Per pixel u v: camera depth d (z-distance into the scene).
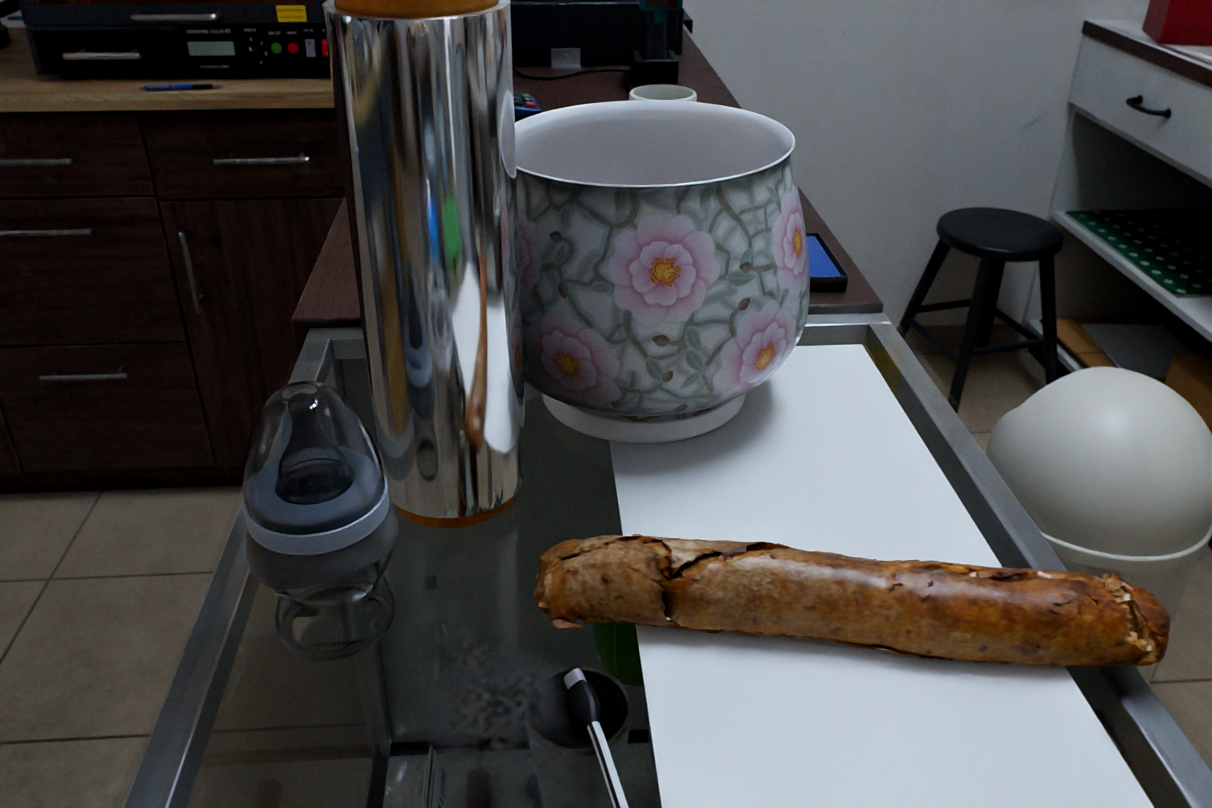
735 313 0.639
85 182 1.840
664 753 0.485
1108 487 1.239
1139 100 2.196
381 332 0.572
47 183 1.836
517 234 0.579
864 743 0.491
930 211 2.625
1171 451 1.237
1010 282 2.745
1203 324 2.060
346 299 0.927
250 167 1.849
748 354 0.656
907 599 0.527
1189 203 2.644
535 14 1.693
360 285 0.572
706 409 0.722
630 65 1.747
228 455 2.151
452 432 0.595
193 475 2.234
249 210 1.888
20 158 1.810
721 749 0.488
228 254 1.928
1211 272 2.268
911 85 2.457
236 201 1.878
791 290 0.670
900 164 2.555
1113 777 0.475
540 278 0.642
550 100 1.541
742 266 0.633
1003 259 2.330
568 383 0.662
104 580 1.980
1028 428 1.319
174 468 2.221
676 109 0.776
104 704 1.711
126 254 1.914
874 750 0.488
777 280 0.655
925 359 2.786
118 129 1.798
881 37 2.395
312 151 1.842
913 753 0.486
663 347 0.633
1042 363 2.756
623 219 0.611
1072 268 2.714
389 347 0.574
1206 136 1.991
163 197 1.864
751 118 0.741
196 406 2.086
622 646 0.857
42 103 1.751
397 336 0.567
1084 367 2.542
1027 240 2.376
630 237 0.613
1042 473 1.285
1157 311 2.800
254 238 1.916
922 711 0.509
